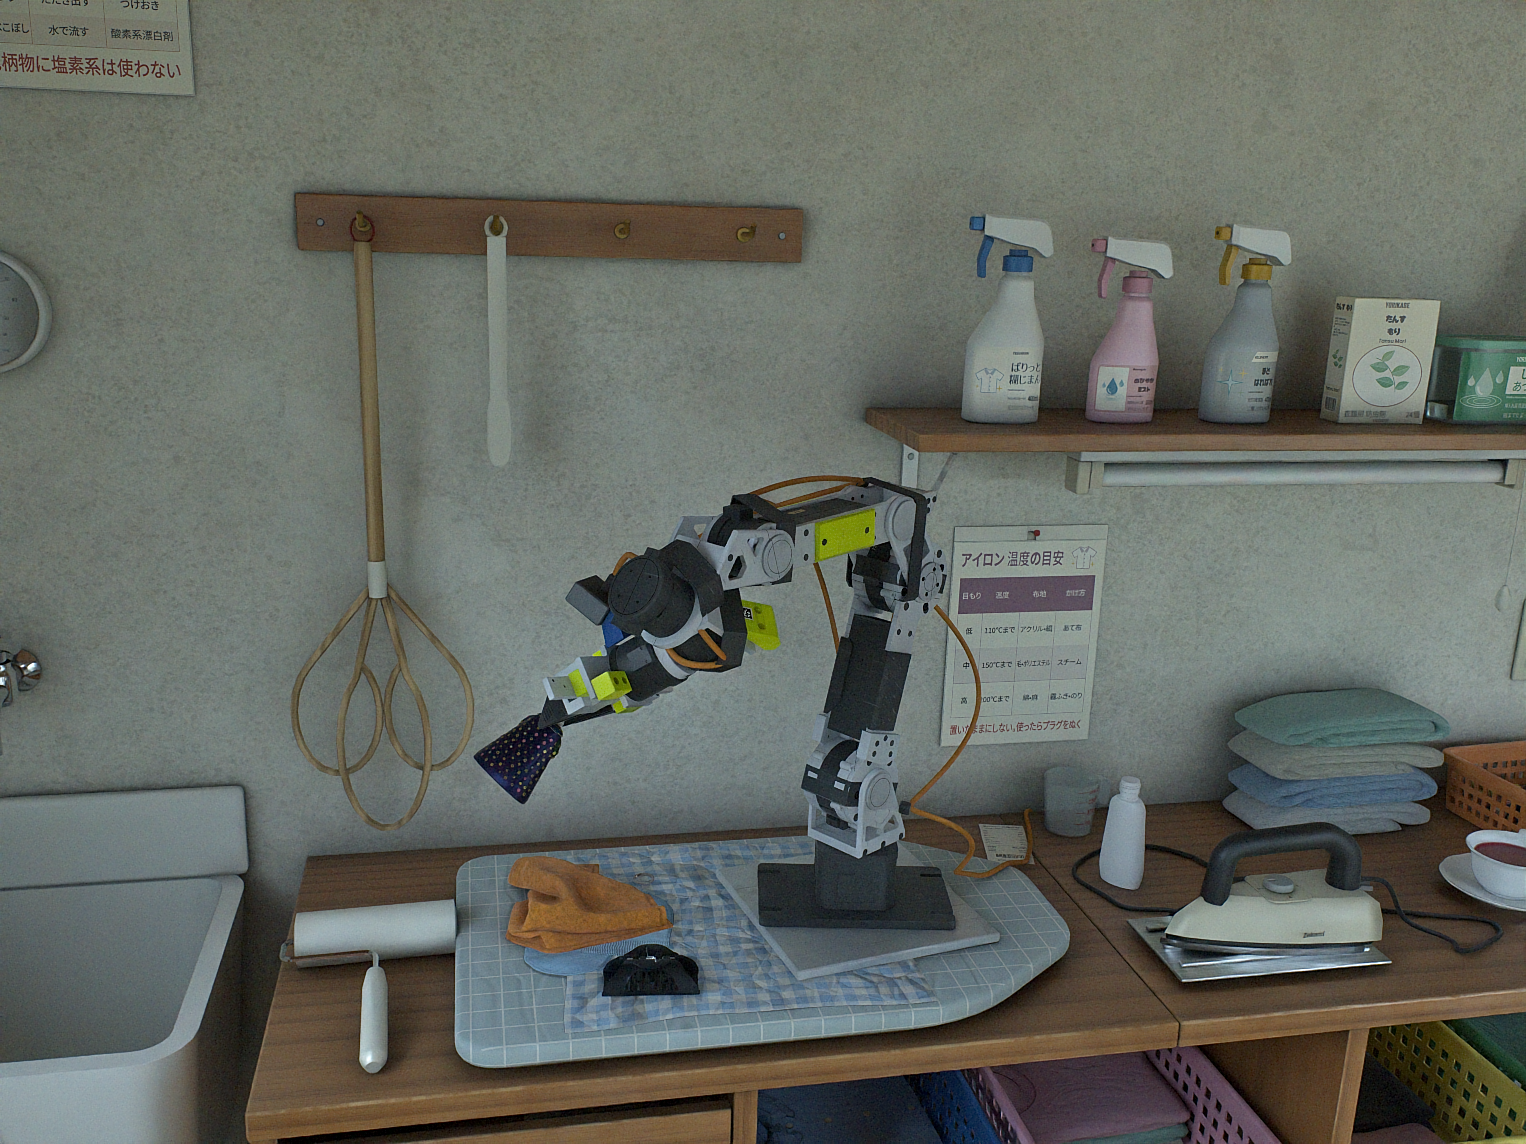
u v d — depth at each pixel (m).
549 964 1.383
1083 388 1.727
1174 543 1.811
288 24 1.437
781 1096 1.737
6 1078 1.256
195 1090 1.351
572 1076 1.267
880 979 1.384
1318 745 1.771
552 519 1.632
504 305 1.492
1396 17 1.684
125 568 1.546
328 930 1.415
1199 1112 1.699
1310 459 1.656
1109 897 1.626
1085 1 1.601
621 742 1.724
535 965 1.383
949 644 1.777
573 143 1.526
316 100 1.462
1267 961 1.482
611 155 1.538
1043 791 1.868
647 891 1.548
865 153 1.595
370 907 1.449
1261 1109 1.621
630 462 1.633
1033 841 1.779
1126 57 1.629
